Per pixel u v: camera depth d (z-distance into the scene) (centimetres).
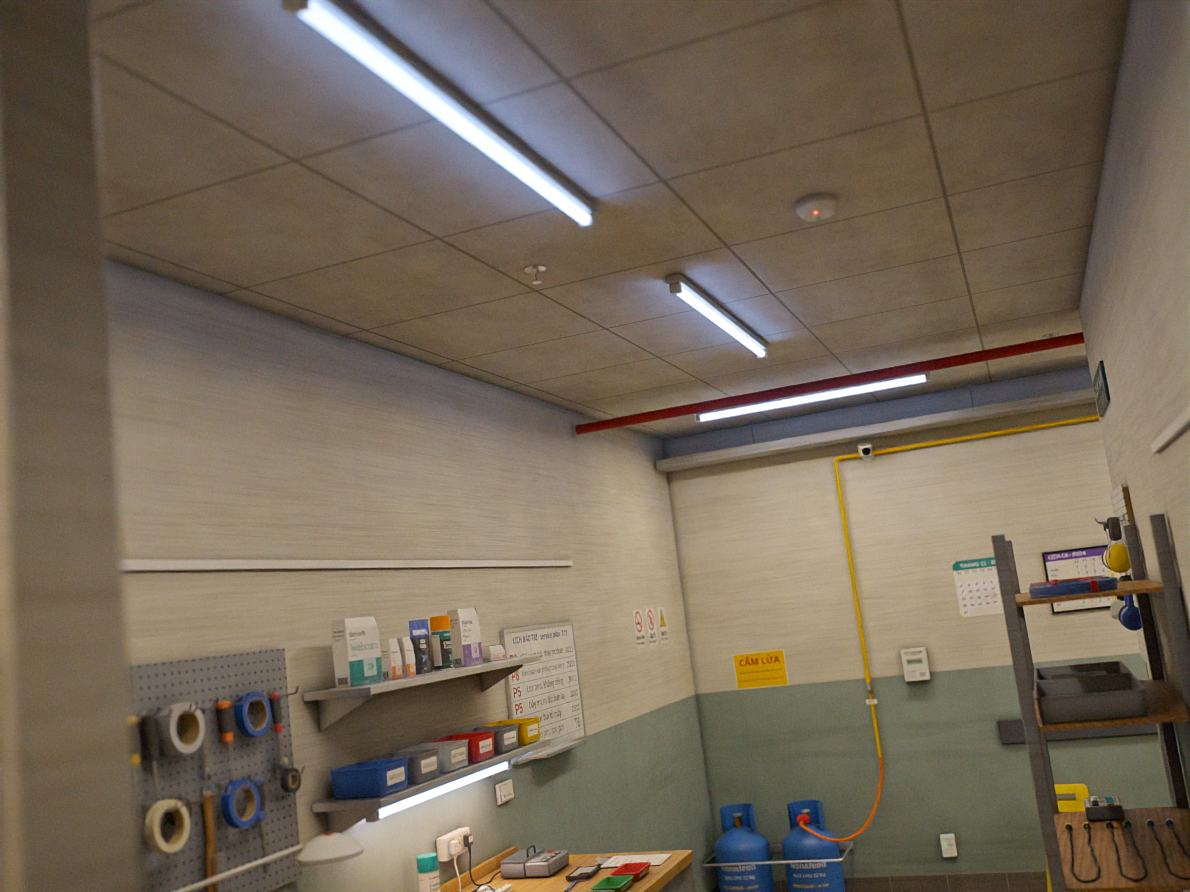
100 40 178.8
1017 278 397.4
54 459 103.9
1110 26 215.5
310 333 349.5
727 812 632.9
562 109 222.6
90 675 103.7
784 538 648.6
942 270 375.0
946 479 619.8
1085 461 595.4
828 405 626.1
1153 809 360.7
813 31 203.5
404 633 371.6
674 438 678.3
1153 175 215.4
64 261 109.0
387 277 312.8
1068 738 583.4
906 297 405.4
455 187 255.2
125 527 264.7
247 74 194.6
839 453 642.1
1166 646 346.9
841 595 633.9
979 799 597.8
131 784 106.0
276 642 309.3
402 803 333.2
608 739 521.5
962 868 597.5
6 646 97.8
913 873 606.0
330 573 338.3
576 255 313.5
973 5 201.1
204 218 255.6
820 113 239.1
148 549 270.4
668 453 678.8
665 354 450.2
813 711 633.2
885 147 262.3
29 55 109.2
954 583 613.0
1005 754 595.4
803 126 244.8
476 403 450.5
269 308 327.9
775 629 645.4
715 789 648.7
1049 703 294.1
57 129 111.0
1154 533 286.2
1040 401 581.9
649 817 554.3
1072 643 589.1
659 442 673.8
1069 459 598.3
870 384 560.4
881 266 361.4
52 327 106.3
